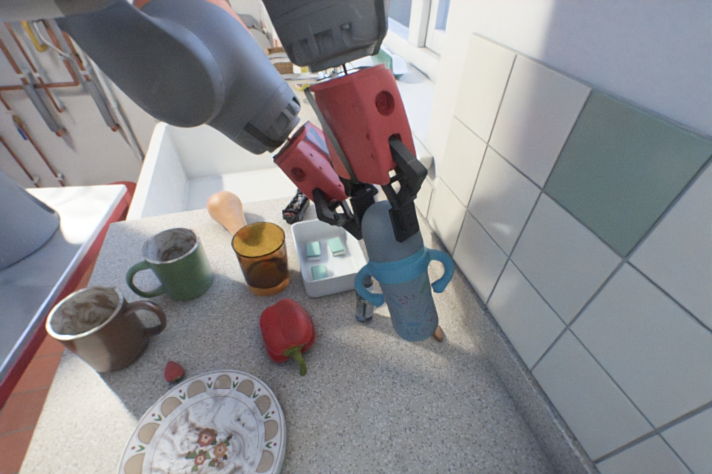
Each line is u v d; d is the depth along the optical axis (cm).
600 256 29.2
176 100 33.1
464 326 52.7
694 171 21.6
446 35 46.4
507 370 44.3
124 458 35.6
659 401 26.5
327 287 54.2
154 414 39.0
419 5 81.9
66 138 183.7
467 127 44.8
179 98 32.9
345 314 53.7
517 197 37.7
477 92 41.1
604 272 29.1
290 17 25.5
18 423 120.9
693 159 21.6
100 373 45.5
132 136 192.9
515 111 35.6
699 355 23.3
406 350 49.4
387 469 38.5
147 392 43.9
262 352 48.5
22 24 143.1
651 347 26.3
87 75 161.5
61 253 66.2
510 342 44.3
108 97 172.2
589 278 30.6
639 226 25.5
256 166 128.3
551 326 36.3
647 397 27.4
